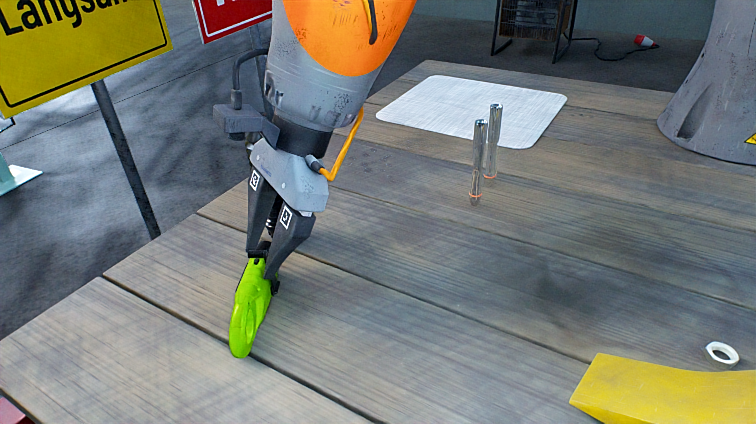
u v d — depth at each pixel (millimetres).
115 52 969
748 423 353
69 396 486
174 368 508
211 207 755
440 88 1111
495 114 688
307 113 452
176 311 576
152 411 468
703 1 3033
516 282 588
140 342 539
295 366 503
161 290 606
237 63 439
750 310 535
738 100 763
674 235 646
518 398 460
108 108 987
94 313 579
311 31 417
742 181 744
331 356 511
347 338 530
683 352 494
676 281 577
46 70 853
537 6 2882
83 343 542
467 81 1139
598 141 872
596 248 632
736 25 743
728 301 551
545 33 3005
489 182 753
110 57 961
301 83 439
